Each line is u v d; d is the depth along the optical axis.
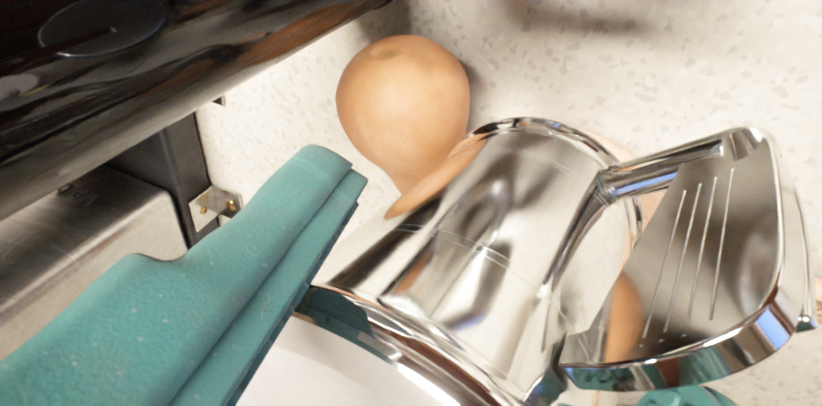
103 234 0.313
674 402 0.075
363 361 0.063
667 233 0.090
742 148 0.097
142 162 0.354
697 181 0.100
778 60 0.185
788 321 0.059
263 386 0.100
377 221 0.113
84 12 0.092
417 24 0.238
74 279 0.296
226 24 0.122
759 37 0.184
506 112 0.246
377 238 0.101
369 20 0.248
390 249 0.094
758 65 0.189
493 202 0.112
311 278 0.052
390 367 0.060
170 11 0.108
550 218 0.112
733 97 0.199
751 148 0.095
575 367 0.076
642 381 0.067
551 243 0.105
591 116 0.228
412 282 0.084
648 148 0.226
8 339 0.267
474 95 0.248
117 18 0.097
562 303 0.093
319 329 0.065
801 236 0.073
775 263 0.064
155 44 0.104
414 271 0.087
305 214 0.054
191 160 0.358
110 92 0.097
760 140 0.096
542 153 0.142
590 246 0.114
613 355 0.071
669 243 0.087
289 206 0.054
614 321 0.078
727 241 0.075
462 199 0.113
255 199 0.054
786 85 0.189
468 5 0.223
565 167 0.137
